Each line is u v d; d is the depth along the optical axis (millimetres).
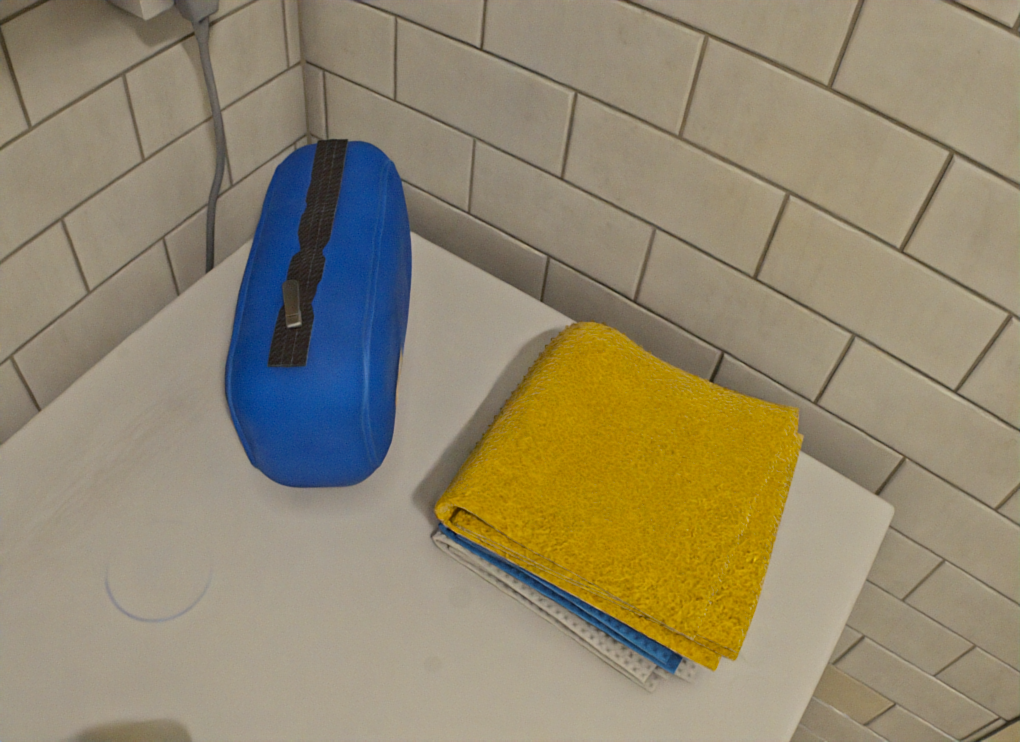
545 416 488
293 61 661
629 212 582
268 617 472
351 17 607
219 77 600
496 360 598
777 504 478
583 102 541
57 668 439
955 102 397
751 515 465
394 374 493
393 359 486
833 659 776
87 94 507
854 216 478
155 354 577
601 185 579
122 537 492
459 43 569
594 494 468
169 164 604
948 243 450
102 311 620
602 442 490
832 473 564
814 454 623
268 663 456
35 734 415
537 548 444
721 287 576
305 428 447
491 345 606
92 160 539
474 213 675
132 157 569
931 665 694
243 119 647
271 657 458
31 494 503
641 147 538
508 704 455
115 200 576
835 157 462
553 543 446
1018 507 533
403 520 518
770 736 452
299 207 505
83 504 503
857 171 458
